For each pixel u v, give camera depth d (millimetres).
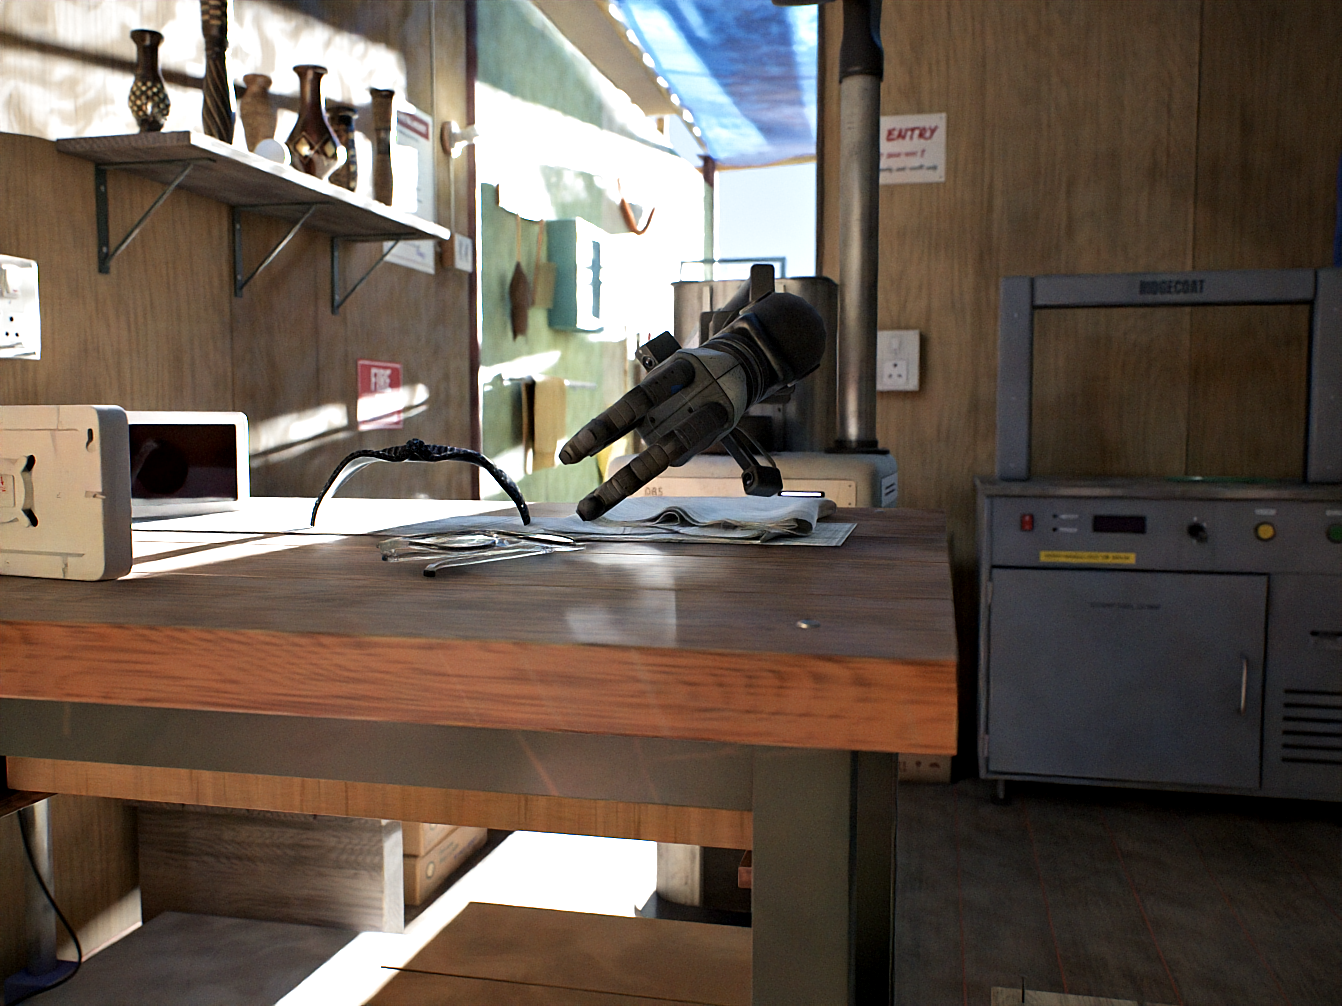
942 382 3216
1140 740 2604
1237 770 2564
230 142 2060
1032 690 2648
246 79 2192
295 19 2536
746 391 854
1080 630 2616
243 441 1095
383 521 982
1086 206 3101
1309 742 2538
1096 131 3082
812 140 6375
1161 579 2570
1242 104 3001
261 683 481
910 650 437
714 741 487
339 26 2721
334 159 2352
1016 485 2676
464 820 706
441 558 729
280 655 478
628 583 617
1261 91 2989
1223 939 2016
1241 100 3000
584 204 4615
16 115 1777
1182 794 2801
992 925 2072
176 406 2162
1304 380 3015
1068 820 2618
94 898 1972
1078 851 2429
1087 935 2032
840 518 1031
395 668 467
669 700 443
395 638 467
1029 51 3105
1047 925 2072
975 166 3156
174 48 2139
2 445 650
